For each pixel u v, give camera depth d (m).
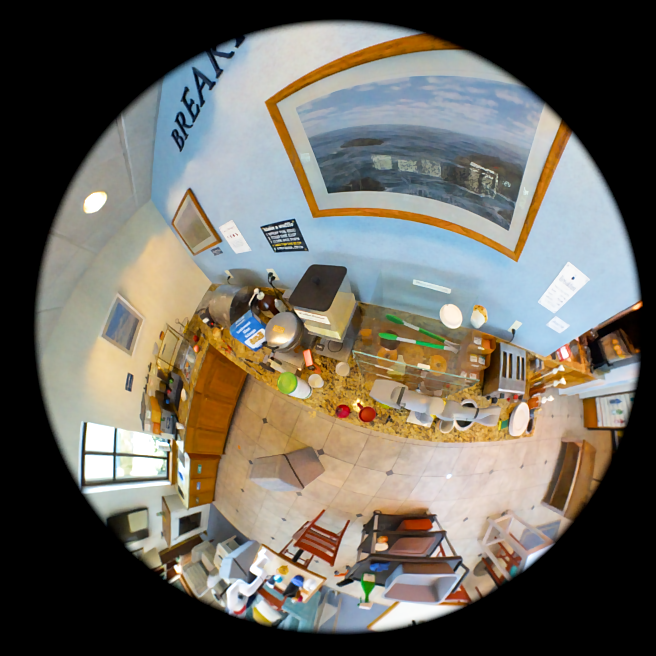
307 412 1.722
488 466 0.664
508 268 0.322
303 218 0.596
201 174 0.293
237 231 0.748
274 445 1.562
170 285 1.083
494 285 0.438
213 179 0.356
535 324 0.351
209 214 0.617
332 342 1.020
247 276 1.236
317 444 1.511
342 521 0.819
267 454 1.501
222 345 1.262
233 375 1.756
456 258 0.473
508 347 0.513
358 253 0.687
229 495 1.023
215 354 1.486
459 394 0.693
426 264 0.580
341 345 0.998
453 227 0.353
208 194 0.452
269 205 0.552
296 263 0.897
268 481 0.685
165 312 1.084
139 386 0.603
